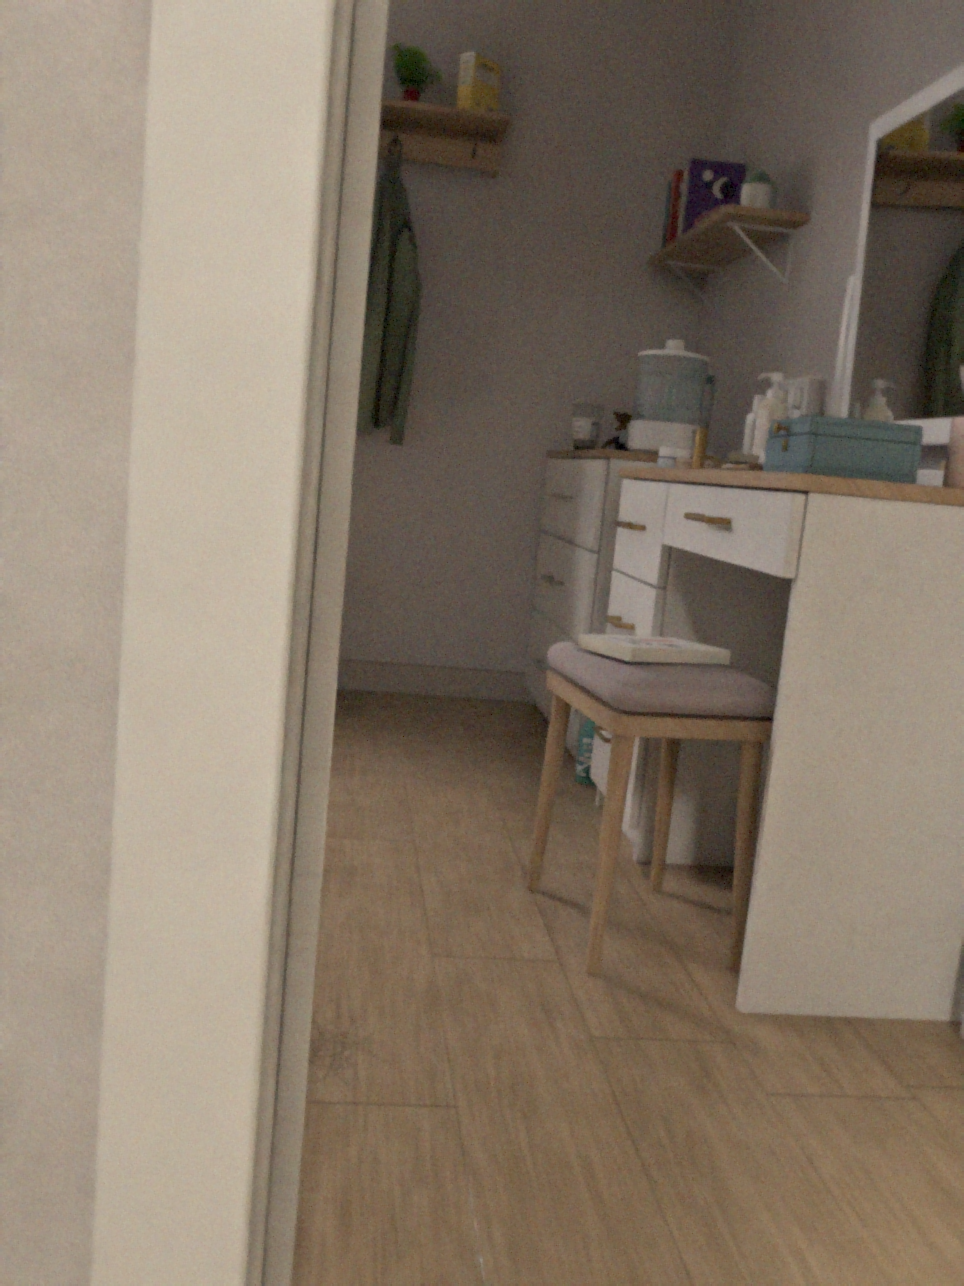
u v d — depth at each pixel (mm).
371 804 2430
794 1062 1490
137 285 370
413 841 2218
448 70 3355
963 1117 1394
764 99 3109
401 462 3516
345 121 415
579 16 3369
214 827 388
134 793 384
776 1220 1162
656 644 1791
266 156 357
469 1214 1126
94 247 367
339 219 419
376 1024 1487
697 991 1674
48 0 355
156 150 354
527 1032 1504
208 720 383
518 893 1996
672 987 1679
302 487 386
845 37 2593
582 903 1978
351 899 1899
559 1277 1050
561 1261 1071
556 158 3424
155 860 388
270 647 381
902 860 1606
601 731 2490
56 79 359
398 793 2529
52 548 380
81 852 397
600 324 3513
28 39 356
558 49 3377
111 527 381
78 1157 414
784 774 1569
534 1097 1348
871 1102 1408
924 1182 1251
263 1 350
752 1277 1074
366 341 3294
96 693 389
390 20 3318
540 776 2782
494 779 2717
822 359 2584
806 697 1555
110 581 384
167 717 381
